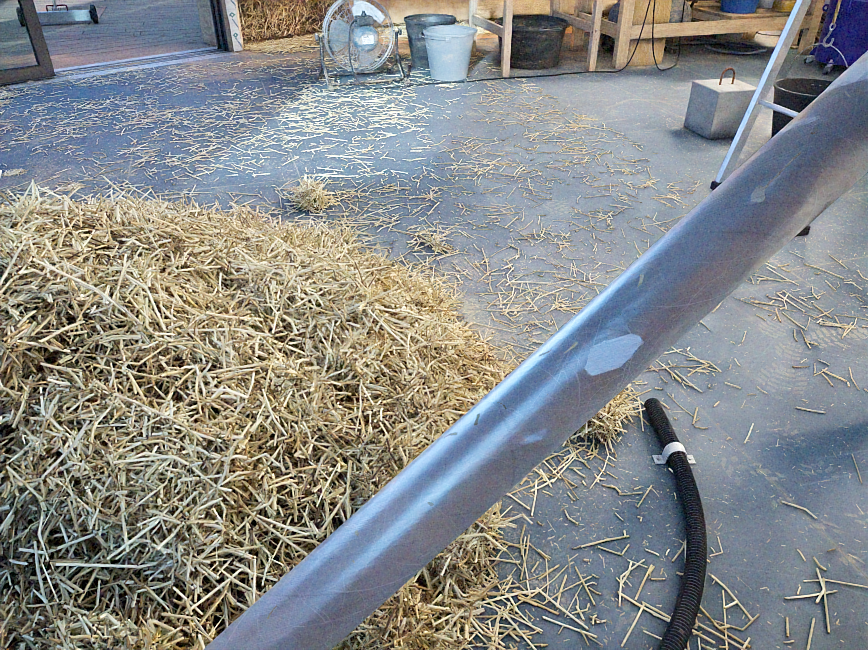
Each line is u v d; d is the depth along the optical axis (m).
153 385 0.990
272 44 4.491
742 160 2.649
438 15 4.027
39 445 0.866
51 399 0.933
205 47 4.457
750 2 4.108
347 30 3.540
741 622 0.983
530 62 3.925
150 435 0.931
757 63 4.116
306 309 1.301
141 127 2.982
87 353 1.070
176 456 0.916
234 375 1.054
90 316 1.073
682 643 0.928
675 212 2.223
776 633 0.968
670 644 0.920
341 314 1.327
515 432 0.280
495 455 0.280
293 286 1.286
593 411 0.287
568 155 2.691
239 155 2.677
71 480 0.865
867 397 1.418
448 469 0.283
